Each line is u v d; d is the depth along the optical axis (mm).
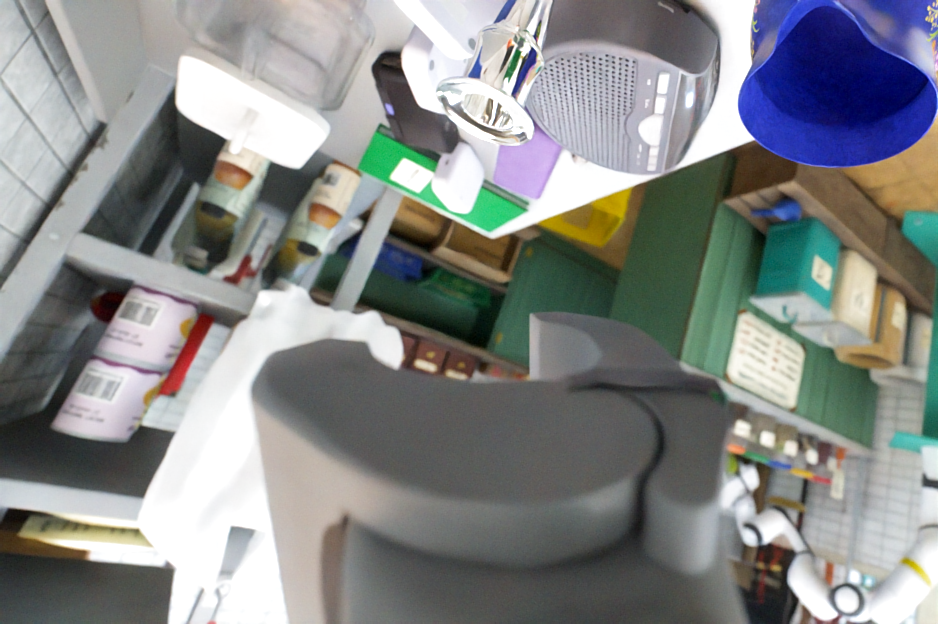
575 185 674
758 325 2008
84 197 694
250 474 737
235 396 728
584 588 76
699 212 1977
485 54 227
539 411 101
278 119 552
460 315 3119
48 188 663
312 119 539
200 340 1090
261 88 509
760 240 2055
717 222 1905
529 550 77
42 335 942
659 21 363
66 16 435
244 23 522
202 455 707
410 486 78
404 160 699
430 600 73
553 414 100
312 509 95
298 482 96
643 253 2150
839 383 2334
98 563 1205
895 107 295
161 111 959
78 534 724
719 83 441
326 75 568
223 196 913
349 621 74
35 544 1246
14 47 456
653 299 1979
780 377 2070
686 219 2021
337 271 2728
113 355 758
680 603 76
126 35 561
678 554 79
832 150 309
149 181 1127
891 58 316
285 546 109
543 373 170
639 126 428
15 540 1228
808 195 1724
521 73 232
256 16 518
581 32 362
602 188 663
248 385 743
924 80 282
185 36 585
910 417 2415
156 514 686
